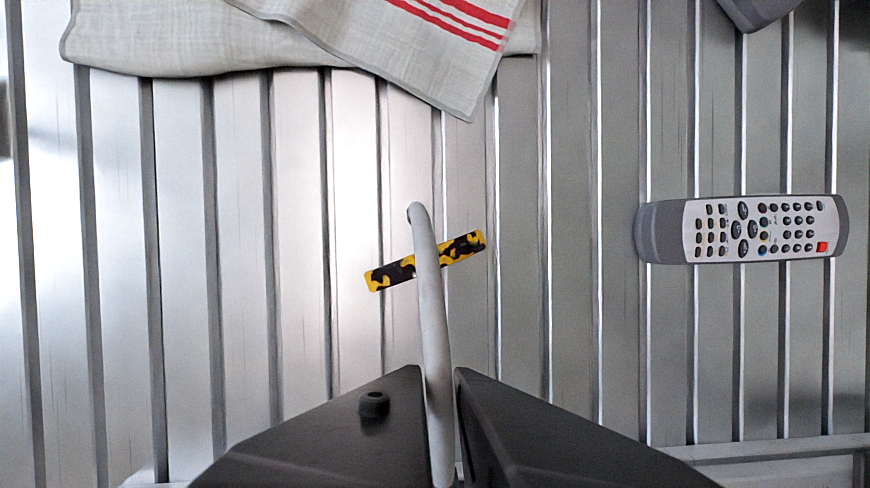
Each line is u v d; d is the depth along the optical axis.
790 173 0.272
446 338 0.081
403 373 0.081
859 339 0.281
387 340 0.261
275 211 0.252
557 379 0.260
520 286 0.256
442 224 0.262
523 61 0.252
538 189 0.257
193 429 0.240
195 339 0.238
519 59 0.251
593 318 0.271
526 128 0.253
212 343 0.241
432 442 0.085
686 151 0.264
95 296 0.238
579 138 0.257
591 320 0.274
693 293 0.270
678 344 0.268
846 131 0.275
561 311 0.259
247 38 0.218
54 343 0.231
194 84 0.233
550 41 0.253
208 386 0.240
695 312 0.269
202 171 0.235
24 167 0.231
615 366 0.264
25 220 0.231
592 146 0.267
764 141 0.269
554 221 0.257
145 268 0.234
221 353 0.251
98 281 0.241
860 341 0.281
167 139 0.233
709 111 0.265
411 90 0.239
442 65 0.241
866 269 0.279
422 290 0.086
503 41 0.241
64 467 0.233
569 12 0.253
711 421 0.272
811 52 0.270
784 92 0.274
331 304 0.257
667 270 0.265
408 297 0.249
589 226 0.272
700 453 0.259
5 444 0.230
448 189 0.250
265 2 0.223
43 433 0.239
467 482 0.062
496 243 0.257
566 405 0.262
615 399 0.265
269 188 0.247
